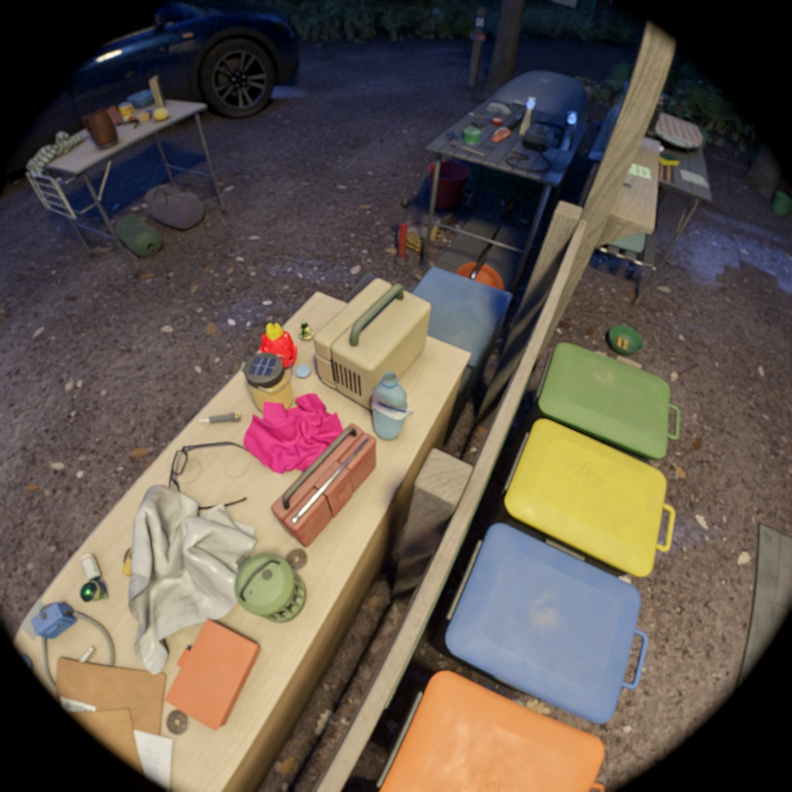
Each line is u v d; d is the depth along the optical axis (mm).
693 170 1750
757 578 1308
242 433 845
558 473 924
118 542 697
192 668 554
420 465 1020
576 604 755
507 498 903
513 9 3408
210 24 2922
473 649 712
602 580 787
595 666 687
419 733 630
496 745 614
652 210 1051
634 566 806
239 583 540
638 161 1259
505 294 1577
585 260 1086
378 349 777
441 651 1054
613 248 2039
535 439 985
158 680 567
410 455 826
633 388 1081
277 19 3260
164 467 792
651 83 709
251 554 700
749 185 3462
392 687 391
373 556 909
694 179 1666
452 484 495
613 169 881
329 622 730
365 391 822
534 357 664
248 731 539
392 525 998
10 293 2141
